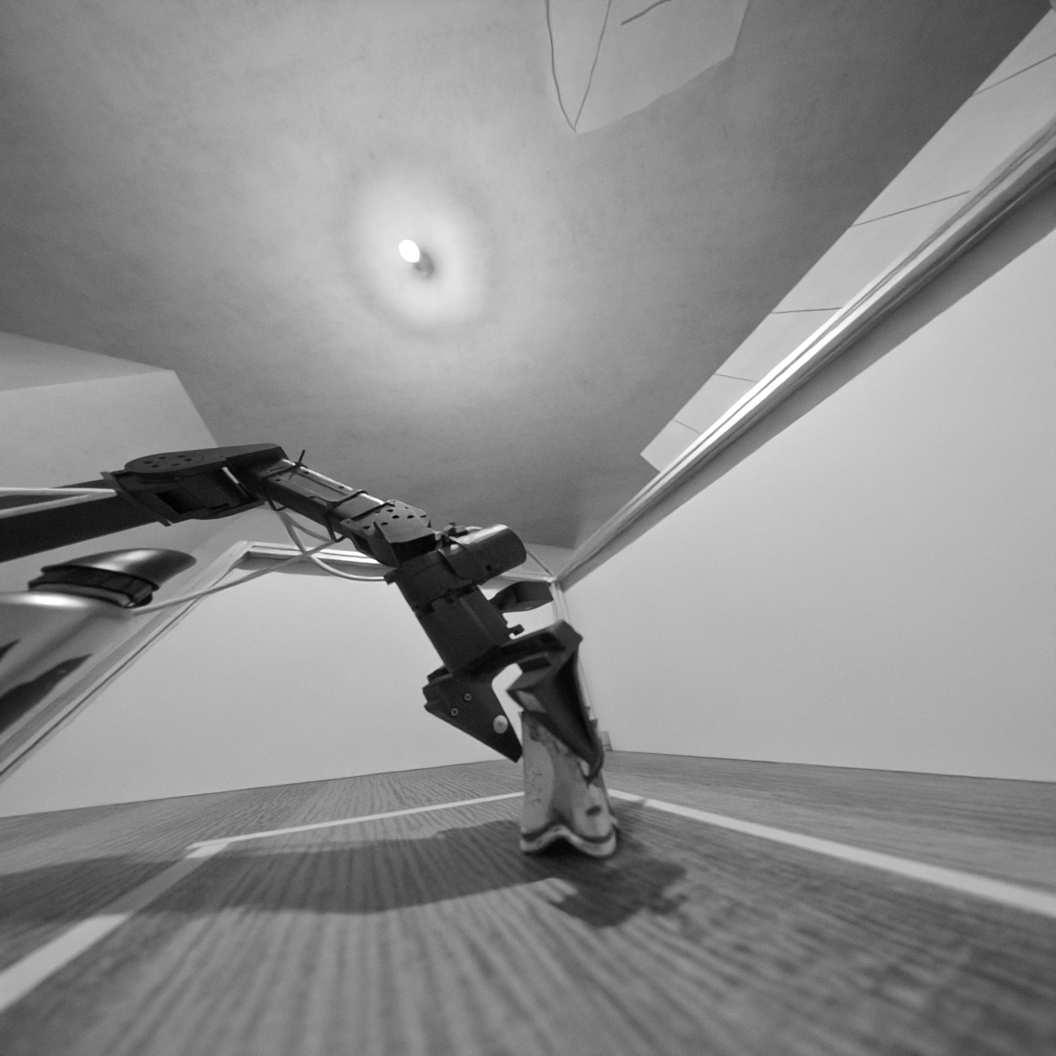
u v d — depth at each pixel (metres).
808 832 0.147
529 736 0.186
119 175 0.988
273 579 0.679
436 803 0.257
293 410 1.734
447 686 0.209
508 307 1.370
